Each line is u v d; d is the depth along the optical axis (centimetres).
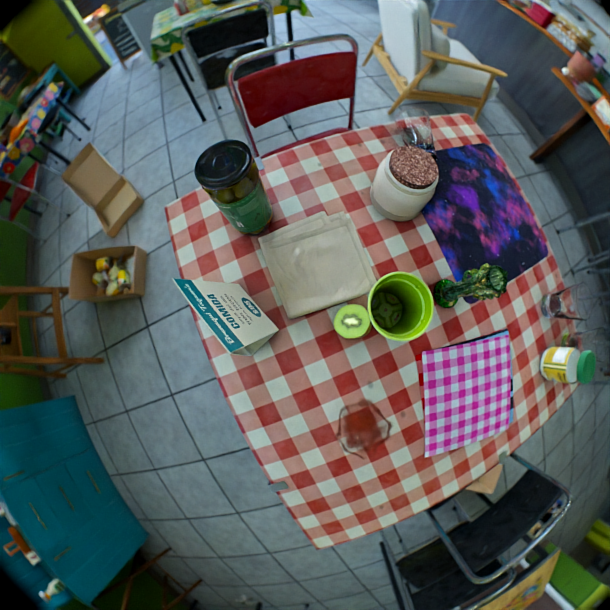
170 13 58.5
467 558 33.4
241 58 37.1
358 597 90.9
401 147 31.2
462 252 40.1
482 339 38.3
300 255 39.6
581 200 110.5
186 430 107.6
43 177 129.8
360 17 149.3
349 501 35.4
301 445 36.7
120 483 101.8
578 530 82.9
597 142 69.3
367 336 38.7
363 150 42.5
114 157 127.1
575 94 52.2
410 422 37.1
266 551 98.3
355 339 38.6
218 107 126.6
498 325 38.7
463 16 91.4
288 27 79.9
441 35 66.7
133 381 110.1
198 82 134.3
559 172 120.0
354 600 90.3
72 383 109.1
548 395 36.9
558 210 122.0
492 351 37.9
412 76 98.5
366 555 97.7
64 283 116.6
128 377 110.3
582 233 120.4
